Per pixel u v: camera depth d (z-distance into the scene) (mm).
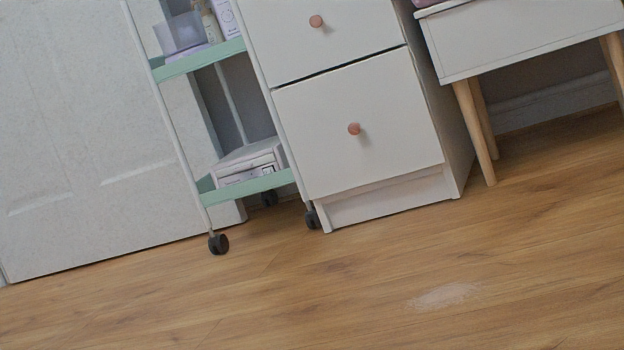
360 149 1667
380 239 1584
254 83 2238
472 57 1577
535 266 1159
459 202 1634
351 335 1164
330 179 1705
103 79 2186
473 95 1836
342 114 1657
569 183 1482
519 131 2037
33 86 2269
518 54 1552
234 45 1770
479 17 1553
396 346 1070
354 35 1604
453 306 1131
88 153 2274
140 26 2101
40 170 2347
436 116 1646
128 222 2292
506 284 1135
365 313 1229
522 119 2030
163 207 2238
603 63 1944
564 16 1508
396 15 1570
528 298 1060
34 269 2466
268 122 2258
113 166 2257
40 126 2306
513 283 1129
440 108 1709
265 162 1861
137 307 1732
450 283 1221
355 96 1638
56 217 2376
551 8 1511
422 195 1692
